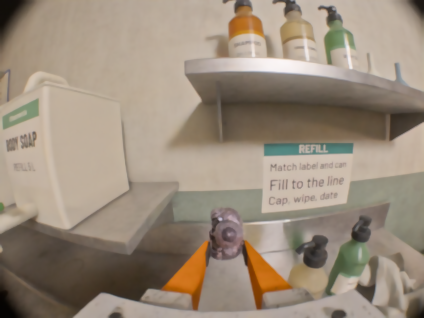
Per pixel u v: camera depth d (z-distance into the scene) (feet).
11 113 0.461
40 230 0.585
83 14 1.104
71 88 0.601
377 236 1.316
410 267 0.746
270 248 1.476
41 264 0.989
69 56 1.209
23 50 1.153
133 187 1.259
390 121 1.213
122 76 1.262
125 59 1.230
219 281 1.169
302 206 1.427
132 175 1.435
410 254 0.873
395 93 0.556
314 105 1.266
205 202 1.459
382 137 1.280
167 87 1.279
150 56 1.225
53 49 1.181
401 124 1.070
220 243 0.386
